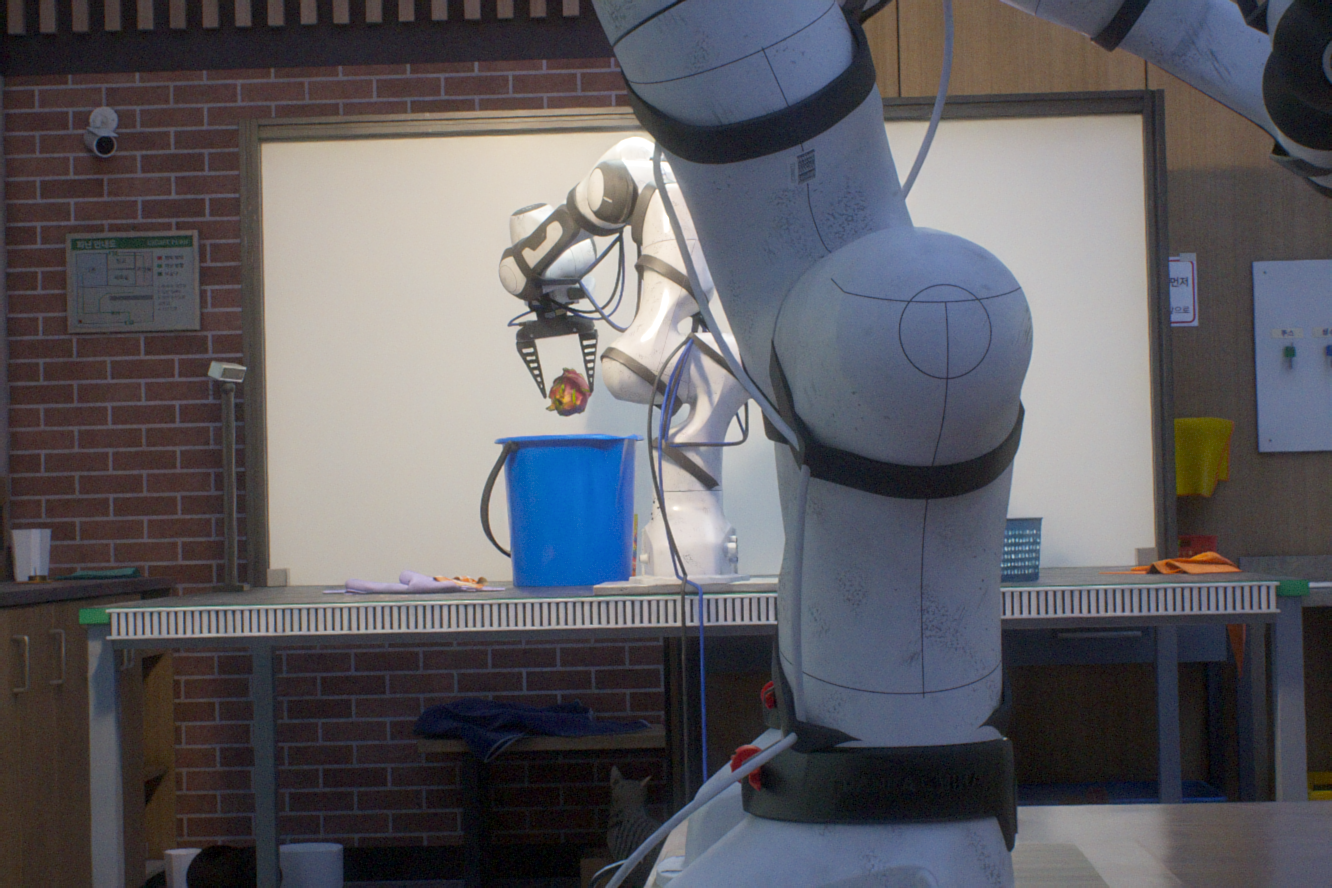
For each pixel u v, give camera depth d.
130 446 7.496
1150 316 5.051
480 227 5.156
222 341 7.496
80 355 7.510
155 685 7.344
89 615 3.880
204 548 7.479
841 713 1.225
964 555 1.221
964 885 1.213
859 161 1.275
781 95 1.219
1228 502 5.639
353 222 5.168
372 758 7.443
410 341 5.155
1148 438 5.082
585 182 4.284
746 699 5.664
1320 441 5.623
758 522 5.112
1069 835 2.121
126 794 6.768
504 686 7.435
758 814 1.248
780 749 1.228
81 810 6.315
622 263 4.389
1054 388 5.094
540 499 4.547
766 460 5.115
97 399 7.504
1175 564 4.309
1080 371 5.092
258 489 5.120
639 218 4.050
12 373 7.516
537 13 7.451
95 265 7.505
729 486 5.117
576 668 7.429
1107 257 5.097
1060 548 5.084
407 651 7.449
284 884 6.931
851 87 1.231
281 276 5.171
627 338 3.967
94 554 7.491
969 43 5.690
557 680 7.430
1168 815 2.244
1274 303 5.635
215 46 7.523
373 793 7.440
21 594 5.812
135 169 7.521
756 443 5.117
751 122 1.216
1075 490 5.086
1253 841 2.053
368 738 7.445
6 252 7.527
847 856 1.212
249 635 3.837
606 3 1.248
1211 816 2.229
